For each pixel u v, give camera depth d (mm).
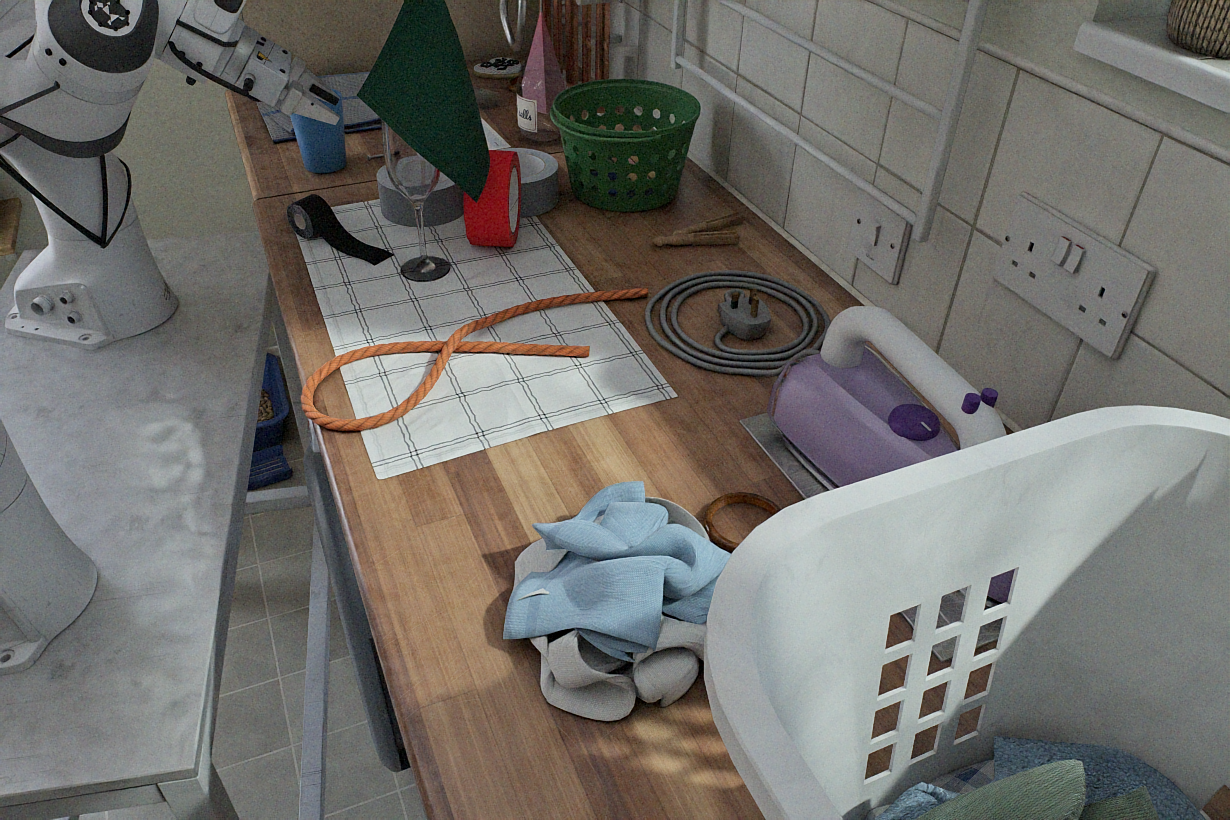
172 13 871
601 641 625
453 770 596
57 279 1185
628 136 1128
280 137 1376
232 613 1822
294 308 1021
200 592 896
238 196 2108
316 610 1576
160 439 1072
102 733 774
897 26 903
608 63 1436
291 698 1675
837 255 1088
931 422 747
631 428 871
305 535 1992
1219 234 650
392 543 750
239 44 917
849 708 507
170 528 962
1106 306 744
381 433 856
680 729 623
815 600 448
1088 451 488
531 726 622
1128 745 572
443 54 912
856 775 543
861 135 995
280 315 1539
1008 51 785
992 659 545
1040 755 562
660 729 623
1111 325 744
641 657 618
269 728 1626
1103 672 563
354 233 1156
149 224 2063
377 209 1209
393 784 1550
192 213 2088
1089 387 791
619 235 1169
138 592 894
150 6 837
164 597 890
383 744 1124
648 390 916
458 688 644
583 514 744
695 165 1342
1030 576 521
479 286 1063
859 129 996
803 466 830
